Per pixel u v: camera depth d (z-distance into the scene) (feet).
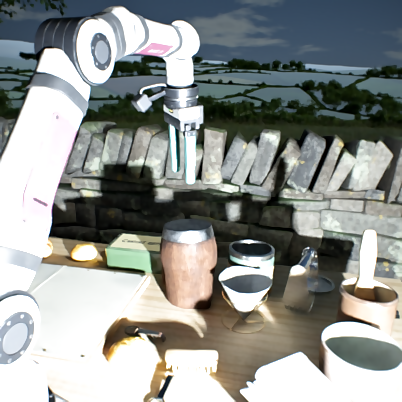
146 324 2.574
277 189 5.260
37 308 1.231
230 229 5.606
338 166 5.115
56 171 1.288
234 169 5.443
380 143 4.942
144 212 5.837
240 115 137.963
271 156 5.293
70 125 1.326
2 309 1.091
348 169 5.078
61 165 1.309
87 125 5.853
